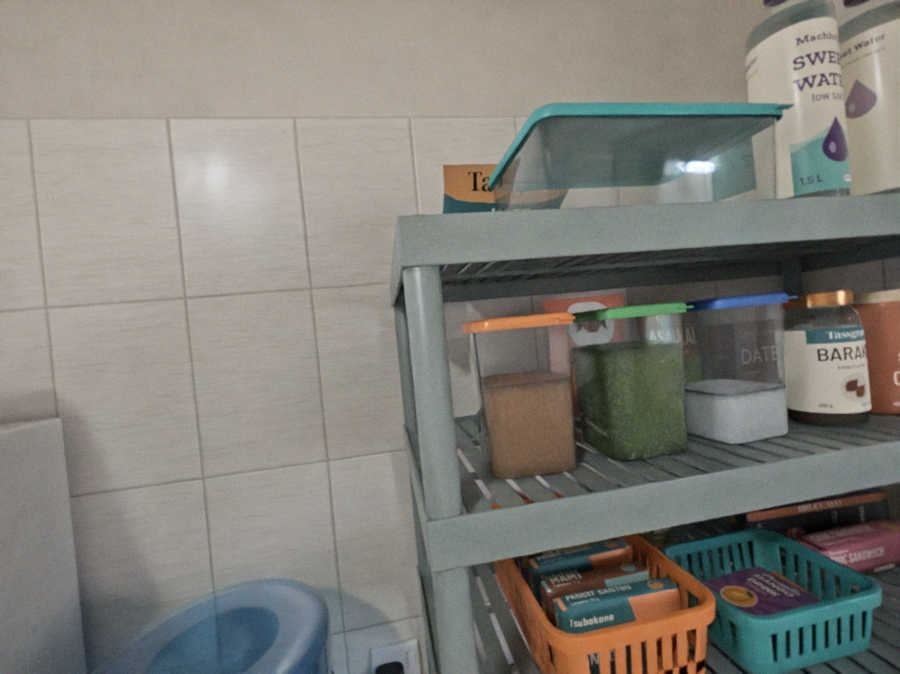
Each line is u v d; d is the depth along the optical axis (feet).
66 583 1.898
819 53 1.515
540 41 2.521
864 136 1.643
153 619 2.117
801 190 1.554
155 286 2.141
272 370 2.232
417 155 2.383
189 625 2.145
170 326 2.150
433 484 1.079
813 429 1.599
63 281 2.070
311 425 2.262
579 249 1.141
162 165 2.155
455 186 1.698
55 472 1.896
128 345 2.116
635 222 1.171
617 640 1.252
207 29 2.201
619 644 1.254
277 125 2.254
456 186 1.696
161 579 2.126
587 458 1.513
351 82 2.325
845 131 1.533
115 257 2.111
